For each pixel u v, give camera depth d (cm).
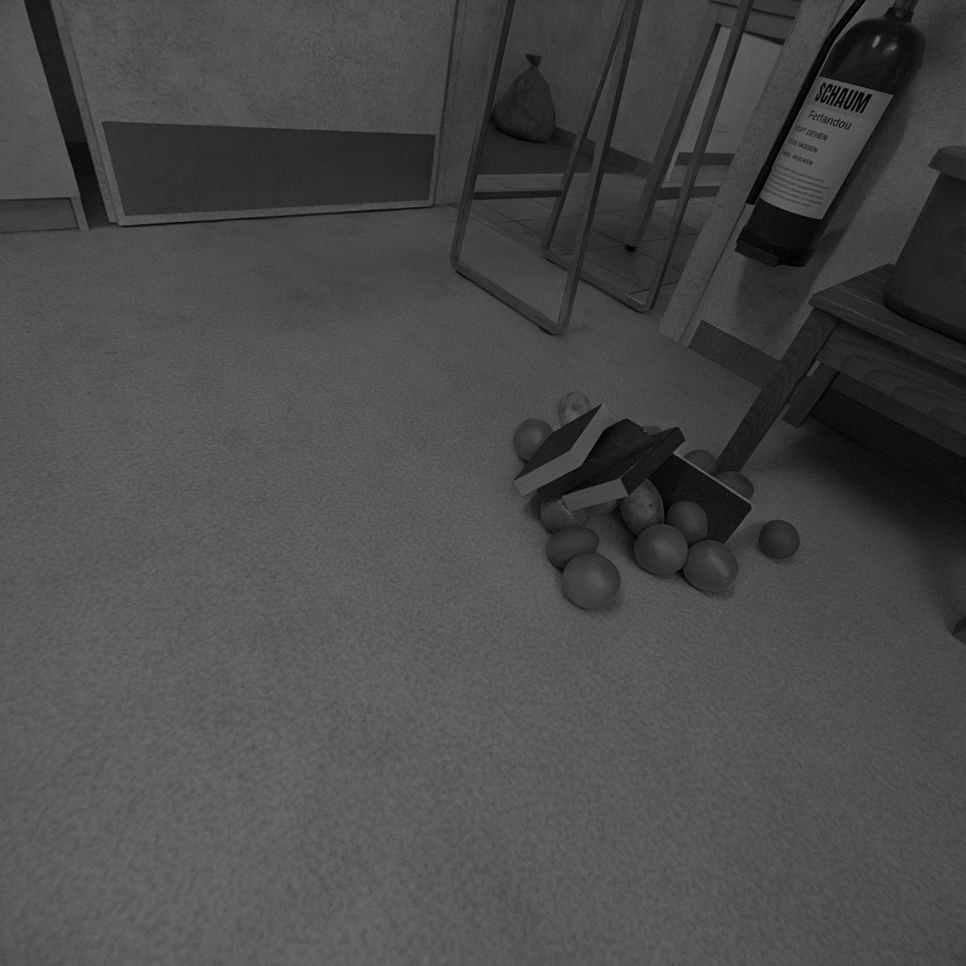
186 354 99.2
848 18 91.9
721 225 126.7
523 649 67.1
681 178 330.4
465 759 56.2
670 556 76.1
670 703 65.5
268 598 65.6
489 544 78.9
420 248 160.7
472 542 78.5
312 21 133.3
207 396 91.5
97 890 43.5
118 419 83.4
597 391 117.9
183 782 50.0
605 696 64.5
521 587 74.2
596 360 128.7
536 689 63.5
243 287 122.2
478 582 73.4
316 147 152.0
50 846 44.9
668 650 71.2
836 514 101.0
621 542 84.5
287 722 55.6
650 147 300.5
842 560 91.5
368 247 153.6
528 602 72.5
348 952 43.6
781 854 55.3
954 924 53.6
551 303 148.9
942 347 72.1
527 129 314.5
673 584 80.0
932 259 72.4
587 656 68.1
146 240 130.3
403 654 63.6
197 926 43.0
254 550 70.3
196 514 72.8
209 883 45.1
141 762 50.5
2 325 95.2
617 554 82.4
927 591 89.8
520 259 170.1
